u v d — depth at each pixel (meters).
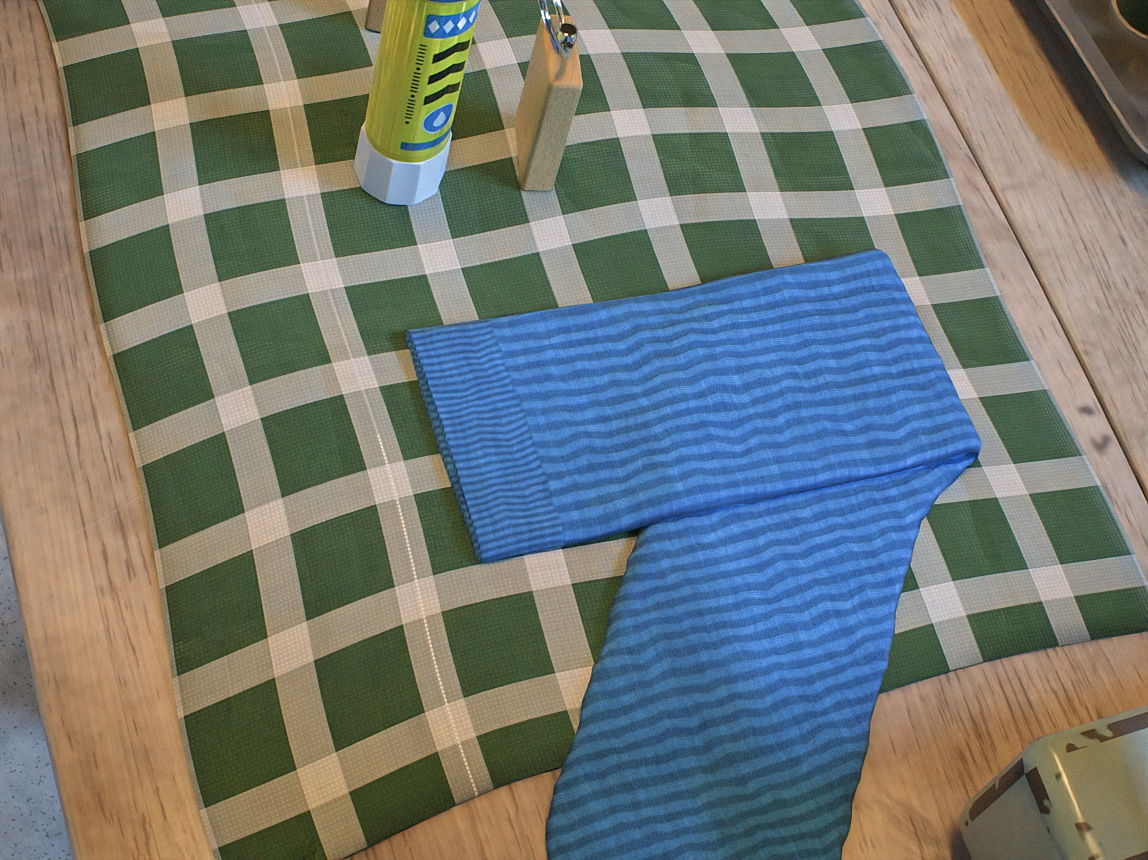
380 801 0.458
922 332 0.562
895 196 0.599
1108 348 0.586
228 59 0.575
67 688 0.458
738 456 0.525
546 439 0.520
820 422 0.537
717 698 0.487
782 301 0.557
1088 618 0.528
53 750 0.449
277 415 0.511
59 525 0.481
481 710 0.477
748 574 0.509
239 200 0.547
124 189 0.541
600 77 0.602
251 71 0.574
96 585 0.475
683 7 0.627
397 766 0.464
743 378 0.539
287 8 0.592
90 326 0.515
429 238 0.554
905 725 0.500
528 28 0.607
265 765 0.457
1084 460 0.558
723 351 0.543
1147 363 0.587
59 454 0.492
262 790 0.453
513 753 0.472
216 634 0.473
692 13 0.626
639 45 0.613
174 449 0.499
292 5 0.593
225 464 0.499
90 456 0.494
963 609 0.522
